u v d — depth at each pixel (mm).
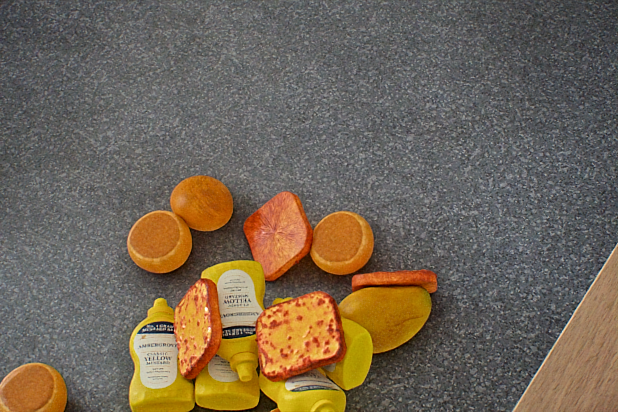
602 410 814
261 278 1854
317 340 1730
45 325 1961
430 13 2290
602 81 2146
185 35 2323
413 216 2014
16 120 2236
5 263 2043
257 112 2187
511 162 2060
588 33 2218
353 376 1764
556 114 2112
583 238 1954
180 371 1819
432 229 1995
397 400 1816
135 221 2068
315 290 1947
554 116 2110
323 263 1916
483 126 2113
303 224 1939
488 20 2264
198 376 1812
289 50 2270
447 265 1950
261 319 1780
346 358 1735
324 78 2219
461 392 1813
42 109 2246
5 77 2306
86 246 2047
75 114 2230
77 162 2160
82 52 2324
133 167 2140
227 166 2119
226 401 1812
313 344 1730
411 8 2303
